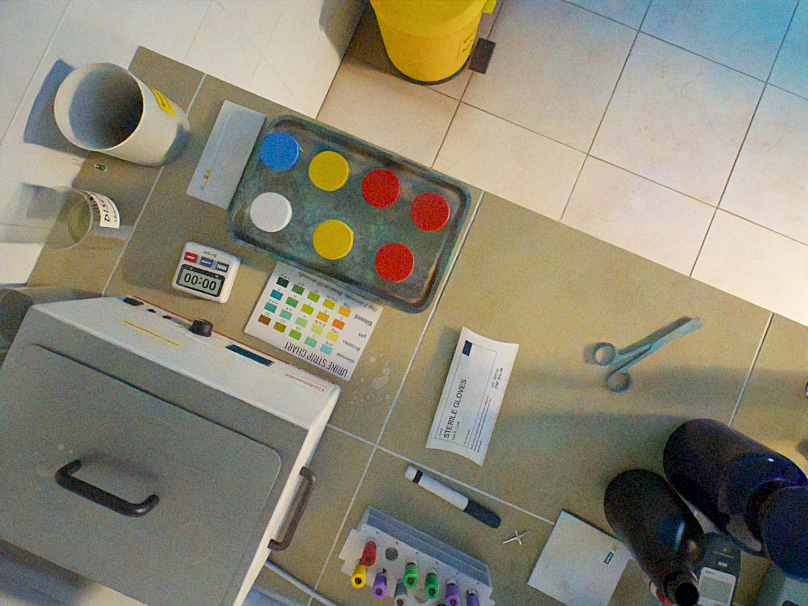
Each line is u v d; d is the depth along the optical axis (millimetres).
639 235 1600
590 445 703
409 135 1624
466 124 1626
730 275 1590
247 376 586
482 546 695
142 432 518
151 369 525
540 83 1633
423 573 643
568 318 714
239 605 537
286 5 1129
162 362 530
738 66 1633
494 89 1632
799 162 1612
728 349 710
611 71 1634
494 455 703
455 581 642
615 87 1633
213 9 881
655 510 600
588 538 689
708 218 1602
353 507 699
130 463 516
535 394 708
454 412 695
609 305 715
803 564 500
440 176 706
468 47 1476
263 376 608
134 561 510
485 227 723
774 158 1613
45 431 518
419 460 703
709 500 577
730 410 705
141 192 729
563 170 1614
